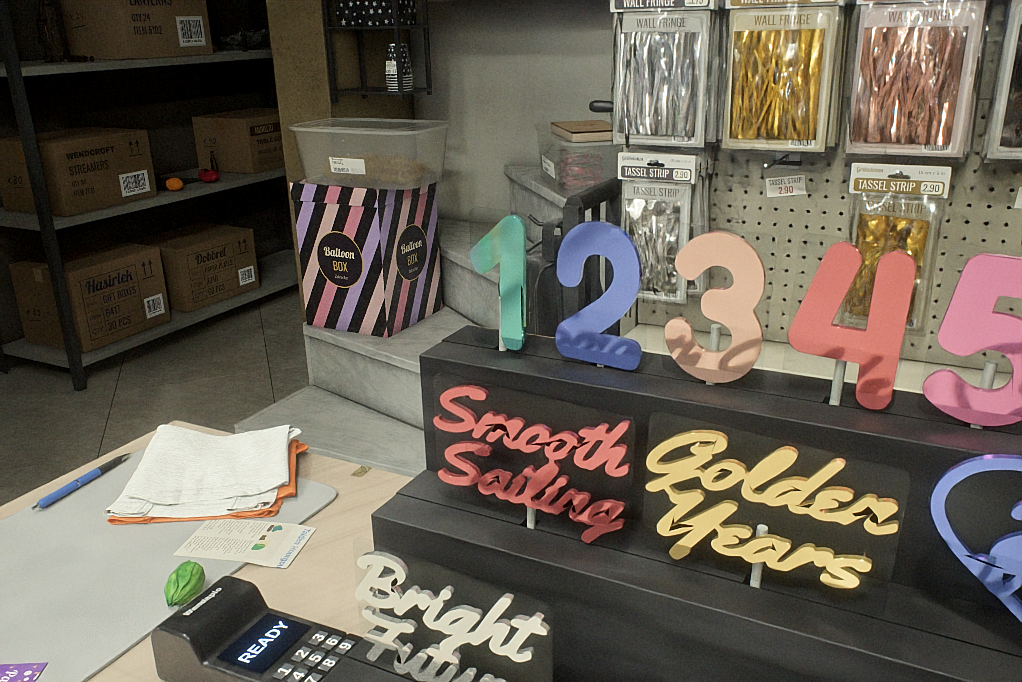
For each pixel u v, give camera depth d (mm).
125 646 775
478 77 2915
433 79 2994
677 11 1334
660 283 1476
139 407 3510
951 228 1362
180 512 970
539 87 2827
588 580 395
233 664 701
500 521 435
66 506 1000
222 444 1093
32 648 777
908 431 367
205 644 711
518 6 2777
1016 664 335
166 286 4240
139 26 3778
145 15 3794
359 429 2488
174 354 4052
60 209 3573
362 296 2580
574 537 421
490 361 452
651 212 1444
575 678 416
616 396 417
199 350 4093
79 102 4059
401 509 448
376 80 2862
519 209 2903
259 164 4466
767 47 1285
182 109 4560
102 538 936
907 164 1323
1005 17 1250
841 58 1326
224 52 4285
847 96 1371
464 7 2862
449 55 2939
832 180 1419
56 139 3599
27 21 3804
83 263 3767
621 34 1379
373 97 2860
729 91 1335
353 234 2525
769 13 1277
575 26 2712
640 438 418
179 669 719
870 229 1297
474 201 3068
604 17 2663
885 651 343
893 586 380
